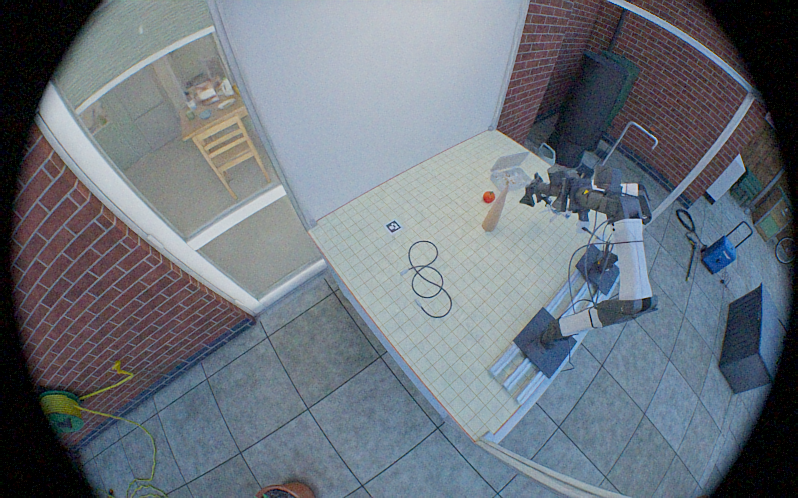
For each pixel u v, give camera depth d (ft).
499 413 2.445
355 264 3.411
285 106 2.269
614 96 6.028
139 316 3.126
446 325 2.985
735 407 3.584
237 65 1.615
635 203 1.501
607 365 5.086
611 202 1.581
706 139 5.855
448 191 4.120
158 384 4.401
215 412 4.527
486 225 3.599
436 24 2.542
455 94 3.731
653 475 3.394
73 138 1.296
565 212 2.398
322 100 2.490
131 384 3.718
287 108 2.299
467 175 4.334
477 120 4.651
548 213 3.915
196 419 4.375
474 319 3.020
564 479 0.895
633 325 5.570
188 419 4.342
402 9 2.164
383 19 2.153
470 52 3.214
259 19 1.495
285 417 4.635
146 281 2.921
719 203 8.611
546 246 3.575
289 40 1.799
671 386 4.545
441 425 4.639
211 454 4.004
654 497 3.039
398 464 4.228
